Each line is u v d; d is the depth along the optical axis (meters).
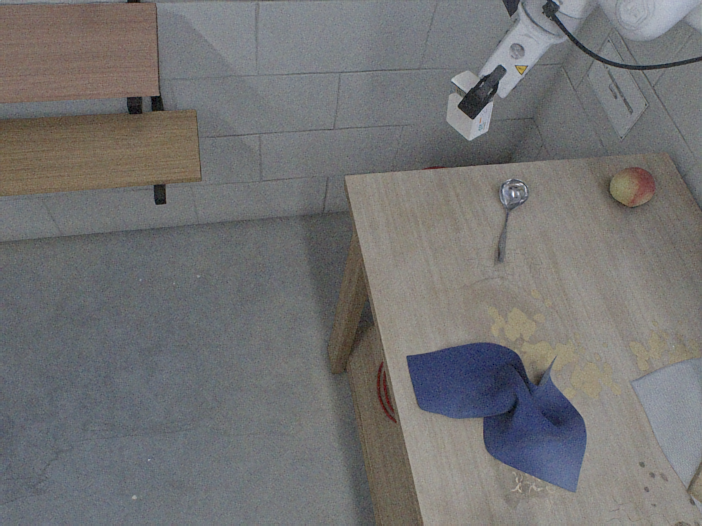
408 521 1.528
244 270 1.999
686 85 1.269
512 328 1.038
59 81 1.095
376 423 1.649
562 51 1.680
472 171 1.215
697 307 1.113
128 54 1.153
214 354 1.836
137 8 1.224
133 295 1.902
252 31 1.421
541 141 1.879
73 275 1.910
